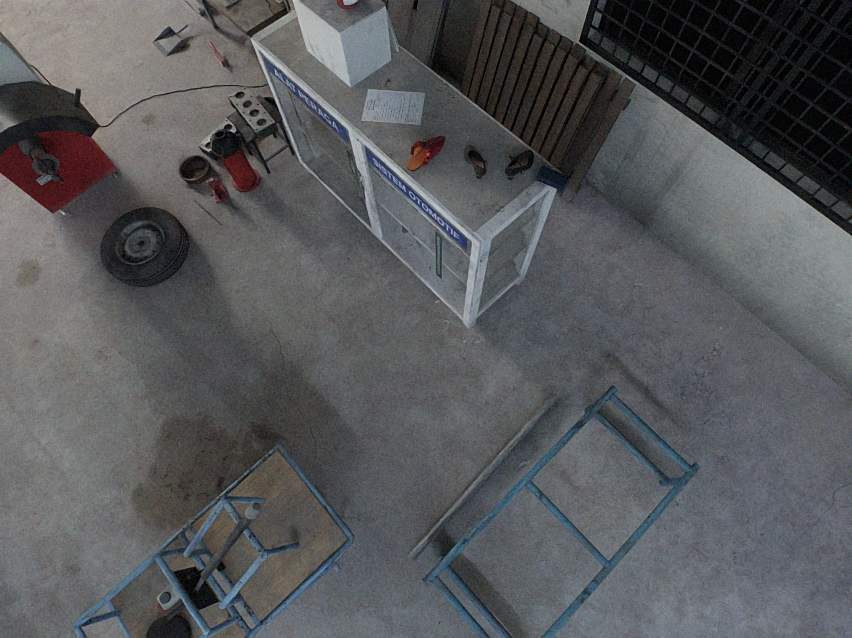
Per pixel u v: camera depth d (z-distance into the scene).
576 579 2.772
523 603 2.736
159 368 3.265
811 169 2.338
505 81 3.651
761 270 3.003
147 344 3.327
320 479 2.996
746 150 2.540
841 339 2.871
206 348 3.307
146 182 3.797
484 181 2.318
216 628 2.034
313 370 3.238
